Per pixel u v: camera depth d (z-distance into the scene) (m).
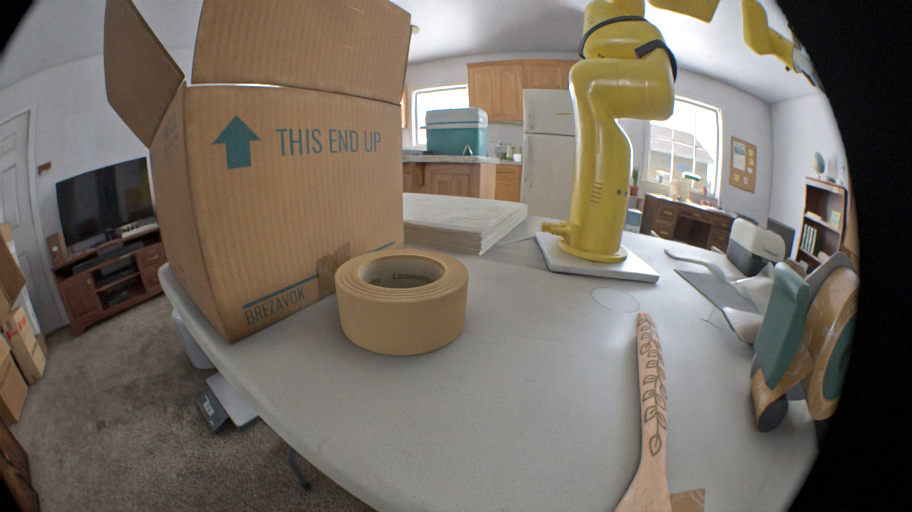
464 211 0.566
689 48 1.085
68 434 0.417
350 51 0.229
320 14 0.181
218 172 0.172
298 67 0.195
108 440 0.542
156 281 1.740
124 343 1.178
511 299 0.281
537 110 2.267
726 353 0.135
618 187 0.308
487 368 0.186
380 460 0.121
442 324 0.202
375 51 0.254
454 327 0.215
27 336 0.528
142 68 0.122
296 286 0.257
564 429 0.127
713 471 0.055
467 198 0.756
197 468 0.620
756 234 0.239
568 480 0.096
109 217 1.424
